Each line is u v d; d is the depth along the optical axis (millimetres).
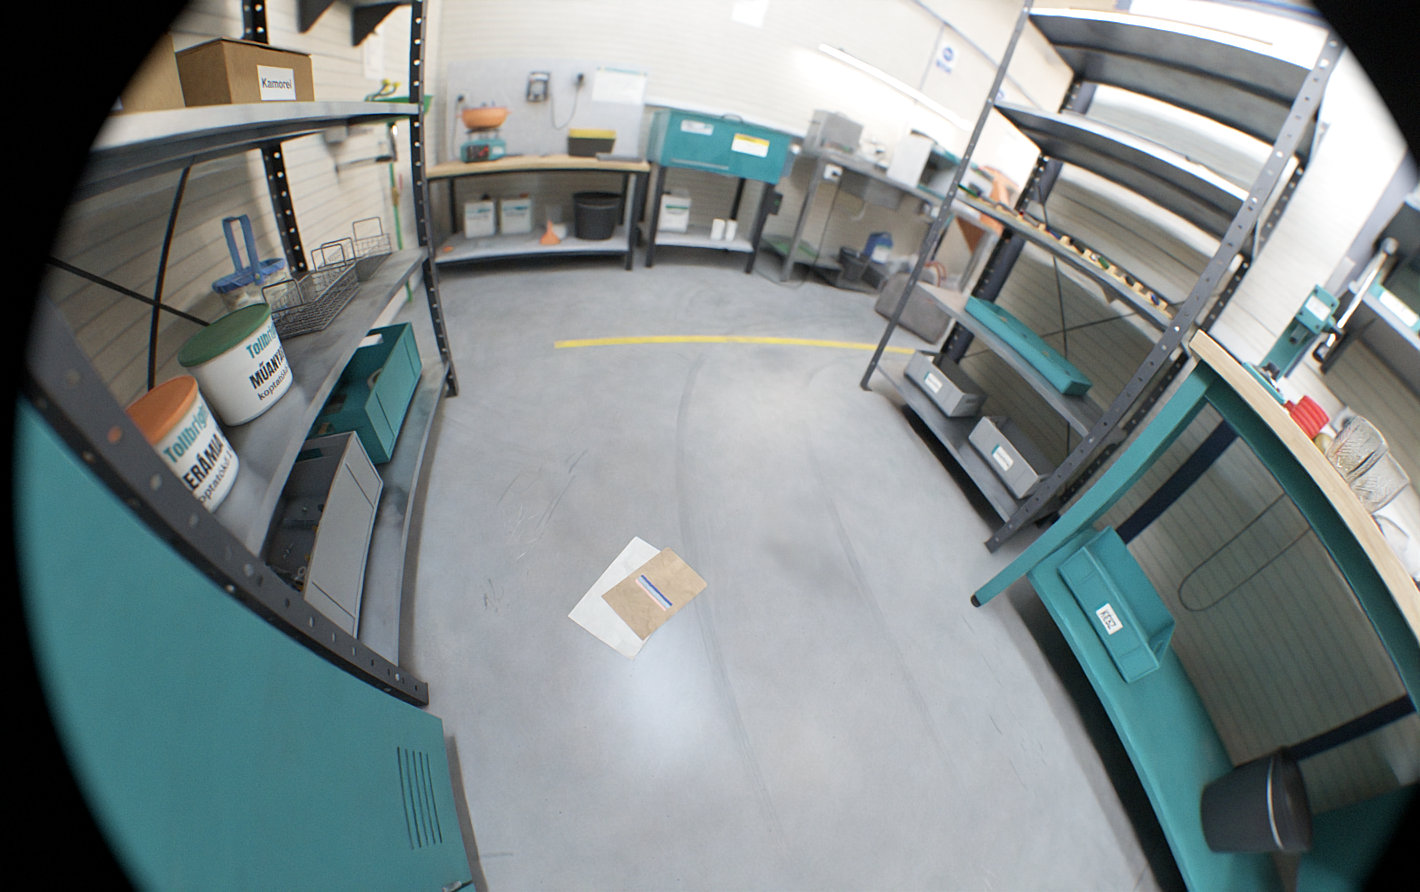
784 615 867
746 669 761
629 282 1891
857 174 2134
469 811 427
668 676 713
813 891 469
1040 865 499
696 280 2090
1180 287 728
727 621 826
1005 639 943
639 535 916
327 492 563
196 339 181
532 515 871
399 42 614
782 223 2762
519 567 775
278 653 164
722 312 1848
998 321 1110
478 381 1131
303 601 266
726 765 619
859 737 702
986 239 2578
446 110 1242
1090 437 813
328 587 388
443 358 964
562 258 1997
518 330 1381
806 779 625
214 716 81
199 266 237
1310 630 388
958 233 3303
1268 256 418
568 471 986
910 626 916
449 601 671
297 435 291
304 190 498
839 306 2347
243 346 221
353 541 490
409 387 807
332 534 425
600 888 409
